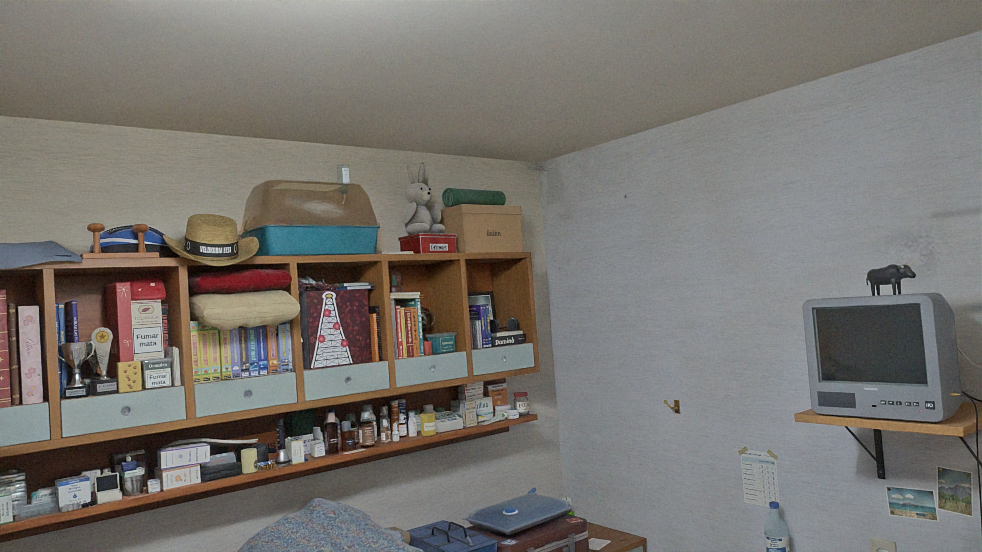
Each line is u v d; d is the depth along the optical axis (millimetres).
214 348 2351
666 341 3040
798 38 2051
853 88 2390
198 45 1783
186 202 2555
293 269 2503
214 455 2429
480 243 3064
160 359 2241
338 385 2576
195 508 2493
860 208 2384
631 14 1787
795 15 1871
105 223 2387
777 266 2627
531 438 3473
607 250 3290
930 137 2209
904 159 2271
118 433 2122
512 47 1959
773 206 2632
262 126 2578
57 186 2308
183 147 2564
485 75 2184
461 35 1845
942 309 1906
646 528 3158
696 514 2946
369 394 2649
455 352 2925
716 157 2817
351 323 2665
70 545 2253
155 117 2369
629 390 3212
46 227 2280
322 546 2485
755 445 2722
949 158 2170
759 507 2716
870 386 1996
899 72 2274
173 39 1733
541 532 2857
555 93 2431
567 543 2890
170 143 2537
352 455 2630
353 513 2649
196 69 1950
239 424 2591
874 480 2376
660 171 3036
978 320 2122
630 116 2824
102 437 2095
